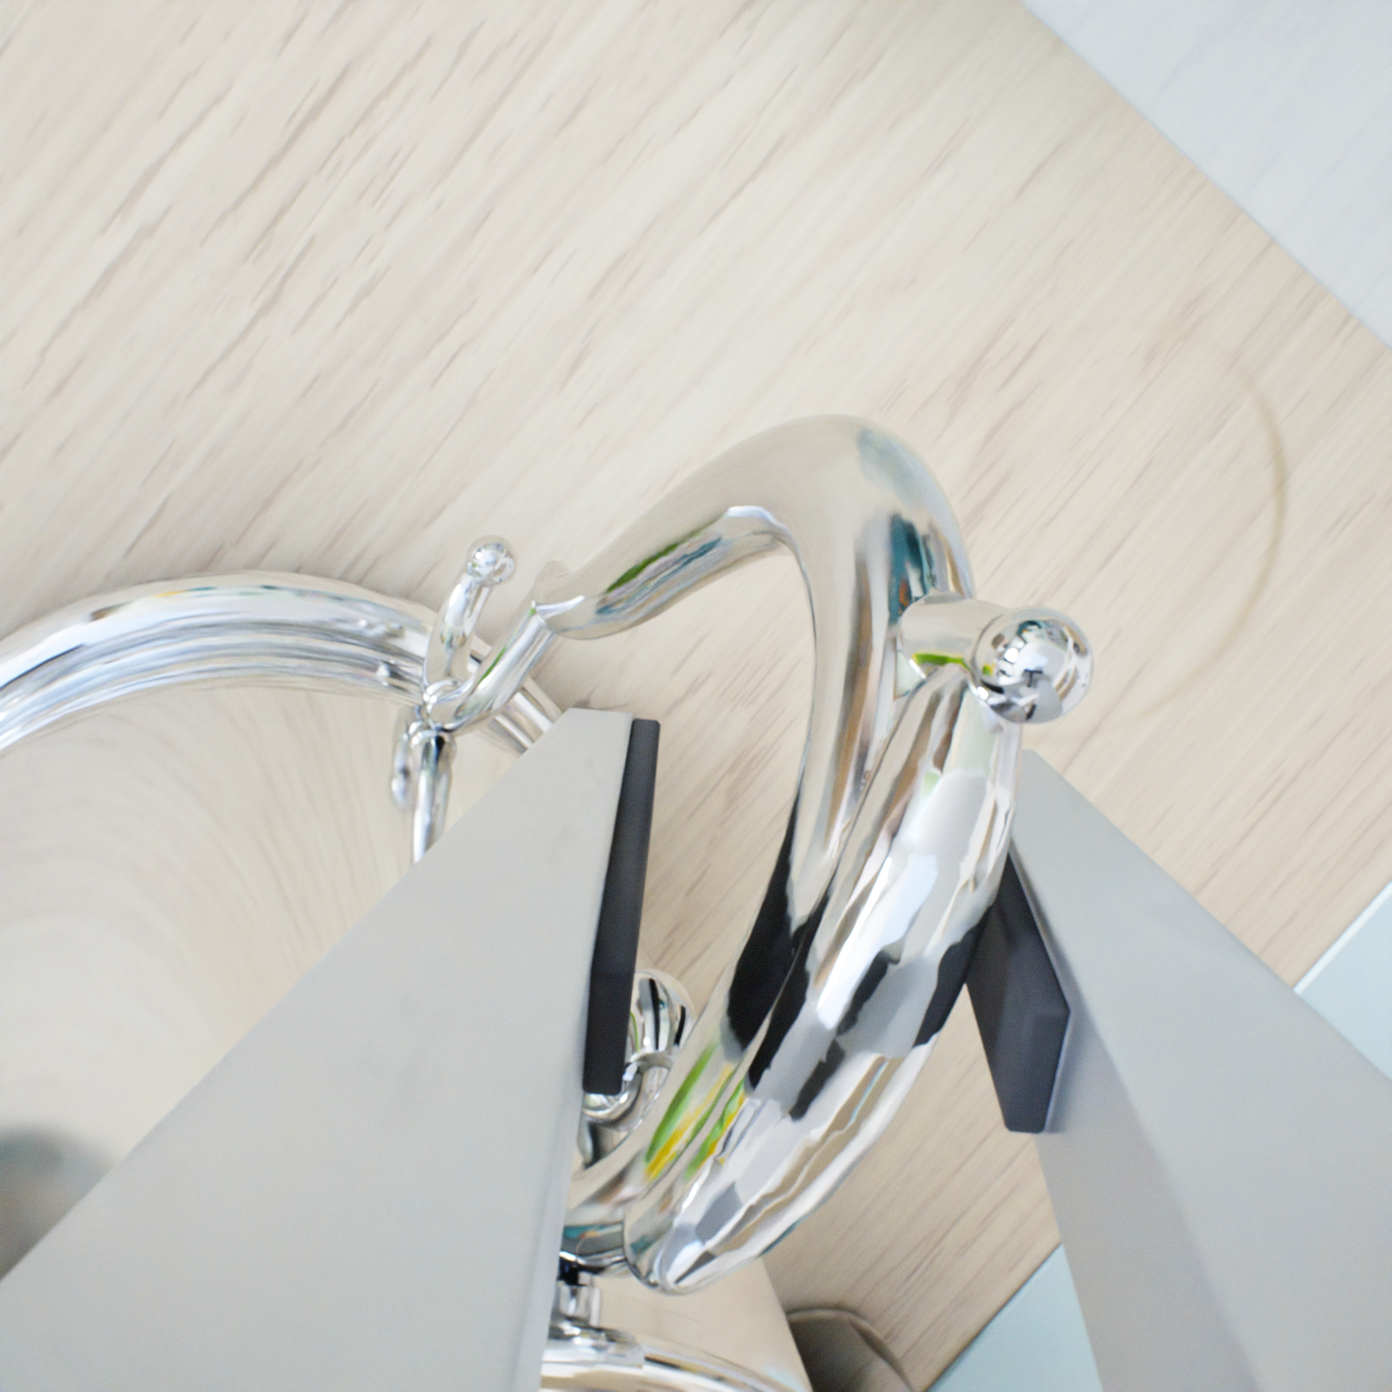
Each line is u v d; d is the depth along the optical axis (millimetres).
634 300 182
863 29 177
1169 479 215
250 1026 101
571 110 171
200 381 170
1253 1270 51
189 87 158
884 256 189
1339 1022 272
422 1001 62
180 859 120
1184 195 198
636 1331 87
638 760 92
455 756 150
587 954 67
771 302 187
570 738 93
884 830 73
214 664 161
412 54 163
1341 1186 56
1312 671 238
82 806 130
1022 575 214
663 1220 78
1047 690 71
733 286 185
